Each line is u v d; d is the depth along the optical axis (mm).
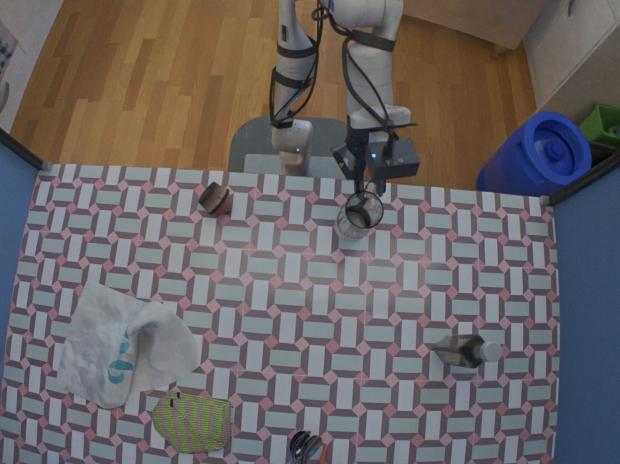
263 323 810
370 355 795
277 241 855
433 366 789
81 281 827
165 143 1743
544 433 745
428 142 1755
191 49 1881
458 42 1914
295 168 1198
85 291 818
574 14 1352
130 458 730
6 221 787
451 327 810
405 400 771
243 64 1856
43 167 879
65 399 757
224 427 736
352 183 891
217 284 830
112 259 841
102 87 1826
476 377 782
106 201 876
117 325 798
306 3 1965
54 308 809
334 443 748
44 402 753
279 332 806
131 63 1862
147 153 1730
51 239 851
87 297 813
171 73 1843
